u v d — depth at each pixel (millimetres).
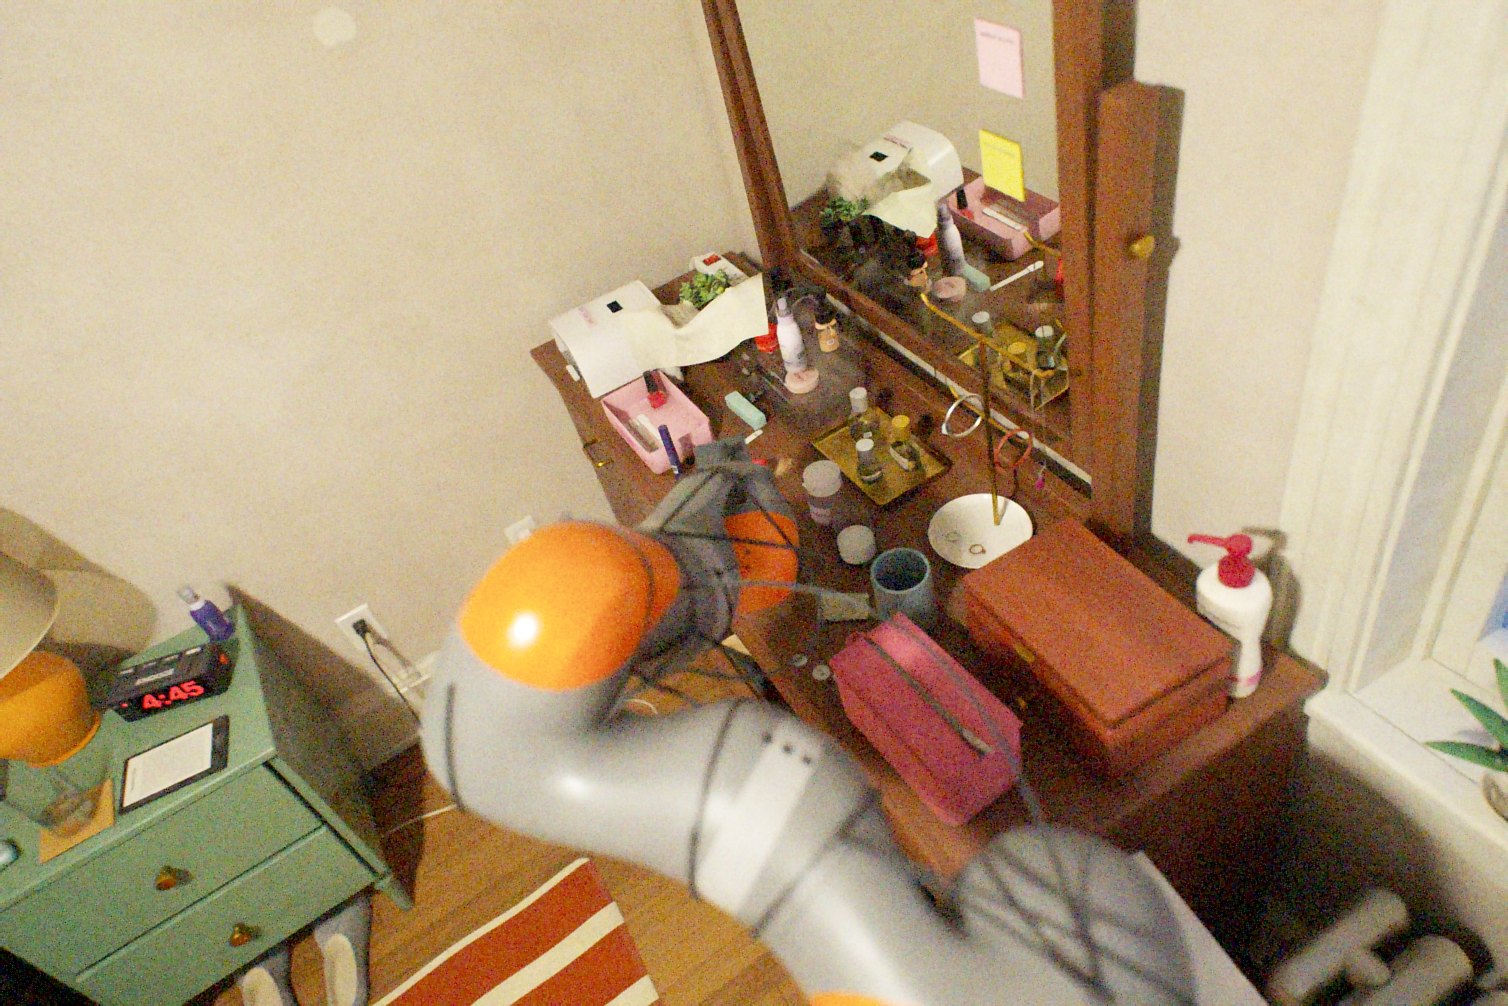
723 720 712
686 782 691
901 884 666
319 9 1630
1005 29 1027
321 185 1752
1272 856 1462
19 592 1638
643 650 845
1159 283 1153
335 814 1895
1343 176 906
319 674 2250
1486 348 926
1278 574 1197
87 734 1822
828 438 1639
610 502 2285
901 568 1335
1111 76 1071
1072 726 1134
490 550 2304
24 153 1551
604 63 1881
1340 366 985
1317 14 860
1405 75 809
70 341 1696
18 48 1492
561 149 1919
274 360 1859
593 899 2071
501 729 710
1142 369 1250
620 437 1765
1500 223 825
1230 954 1601
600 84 1896
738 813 675
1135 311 1093
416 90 1750
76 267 1649
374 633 2256
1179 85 1004
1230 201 1017
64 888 1673
